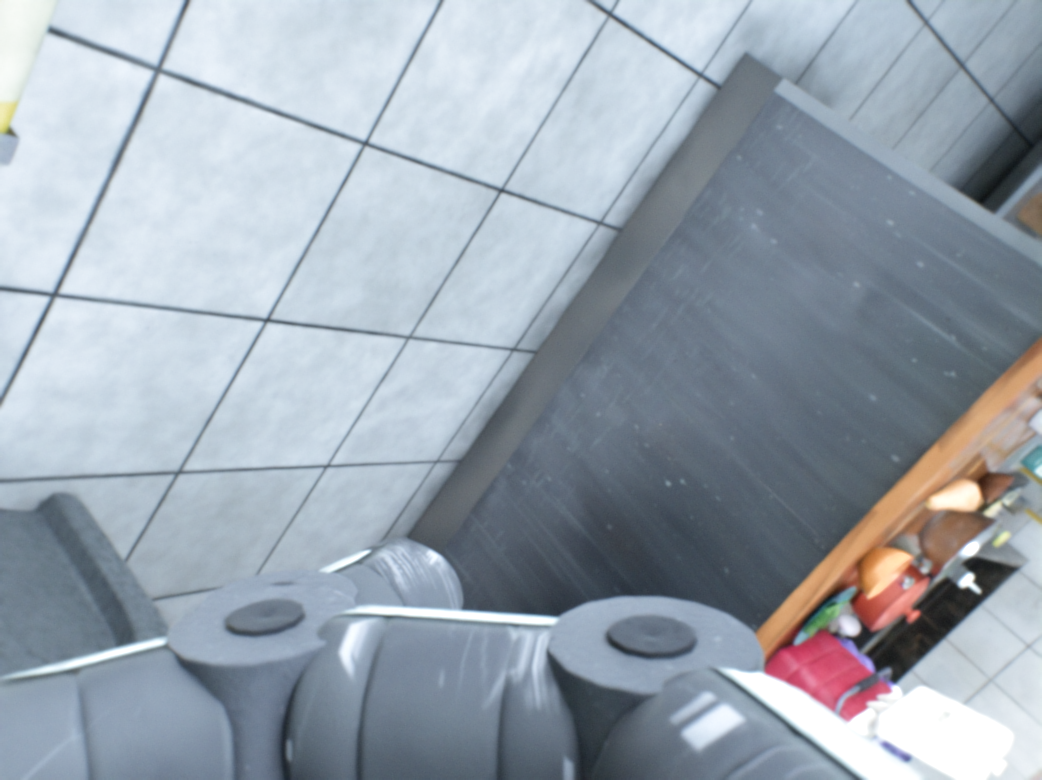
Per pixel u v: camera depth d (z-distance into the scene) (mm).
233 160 1605
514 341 2519
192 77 1468
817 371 2172
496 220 2134
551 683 77
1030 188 3456
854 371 2126
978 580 3936
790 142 2230
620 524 2449
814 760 63
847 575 2166
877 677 2306
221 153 1583
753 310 2263
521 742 76
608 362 2486
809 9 2360
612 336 2483
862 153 2137
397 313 2134
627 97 2139
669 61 2150
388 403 2346
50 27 1310
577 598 2518
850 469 2124
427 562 133
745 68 2298
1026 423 2219
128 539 2088
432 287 2150
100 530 1836
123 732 77
